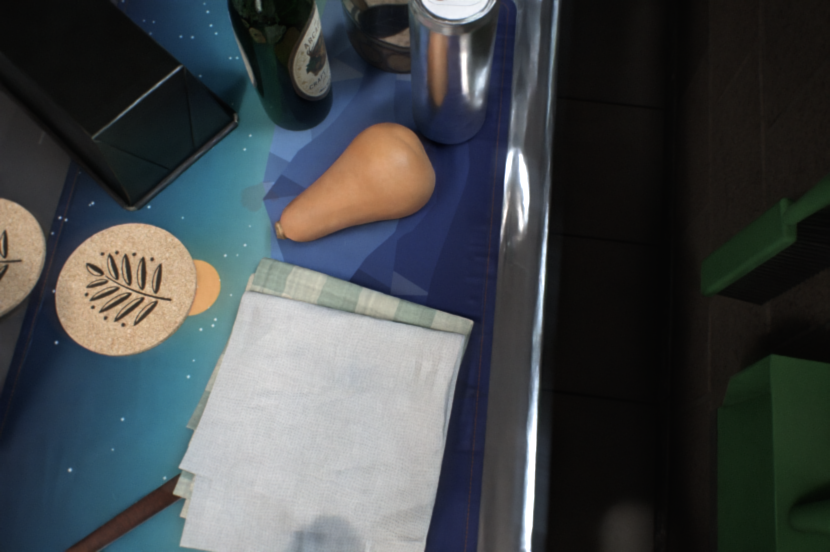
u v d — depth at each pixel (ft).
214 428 1.640
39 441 1.665
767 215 2.072
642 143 4.896
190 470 1.595
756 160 3.280
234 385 1.671
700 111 4.223
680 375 4.002
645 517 4.100
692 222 4.121
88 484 1.633
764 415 2.175
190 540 1.576
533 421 1.661
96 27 1.775
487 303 1.775
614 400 4.323
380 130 1.700
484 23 1.493
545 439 4.244
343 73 1.995
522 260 1.792
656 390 4.339
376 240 1.831
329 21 2.053
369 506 1.579
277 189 1.878
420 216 1.853
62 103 1.704
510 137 1.936
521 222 1.830
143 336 1.730
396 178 1.666
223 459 1.610
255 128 1.938
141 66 1.738
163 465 1.647
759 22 3.465
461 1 1.495
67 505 1.618
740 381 2.092
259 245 1.826
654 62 5.112
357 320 1.690
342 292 1.718
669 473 3.955
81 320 1.743
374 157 1.666
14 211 1.840
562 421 4.279
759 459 2.163
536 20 2.031
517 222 1.837
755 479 2.166
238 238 1.832
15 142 1.932
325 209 1.726
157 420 1.681
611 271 4.591
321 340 1.689
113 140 1.716
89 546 1.542
